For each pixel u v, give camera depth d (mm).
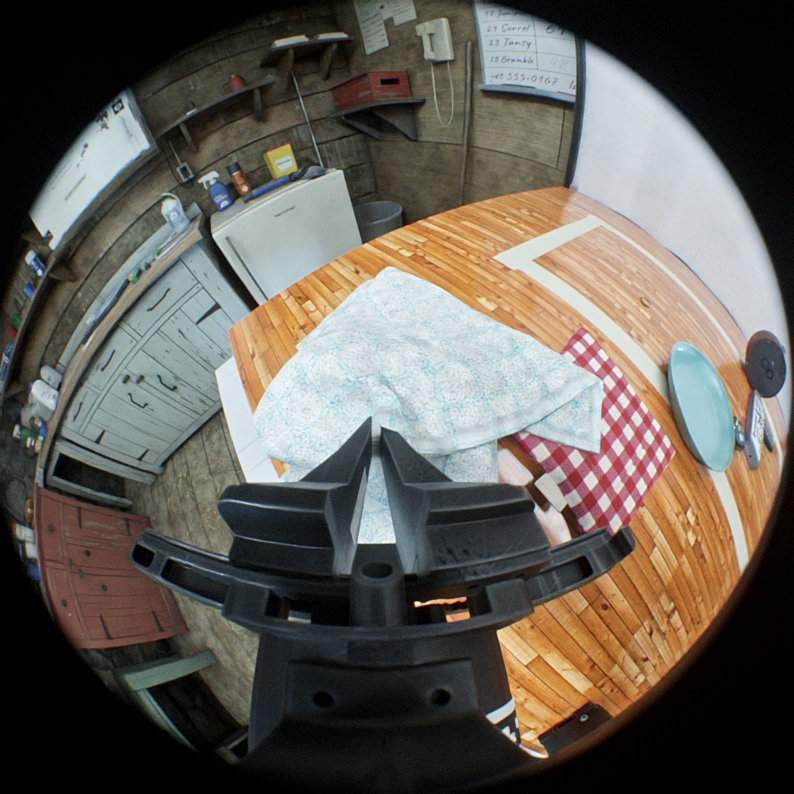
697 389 123
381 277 189
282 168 725
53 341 418
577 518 112
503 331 153
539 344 146
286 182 673
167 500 1051
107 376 579
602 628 73
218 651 603
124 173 262
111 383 611
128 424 785
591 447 122
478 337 154
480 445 121
